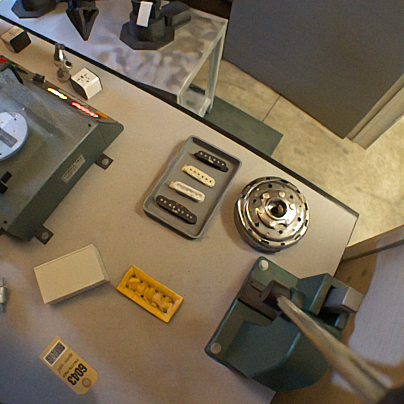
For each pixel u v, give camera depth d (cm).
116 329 48.2
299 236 55.4
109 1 102.1
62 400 42.4
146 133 62.9
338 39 119.5
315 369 24.8
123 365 46.1
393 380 35.5
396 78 114.4
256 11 135.3
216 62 123.2
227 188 58.0
